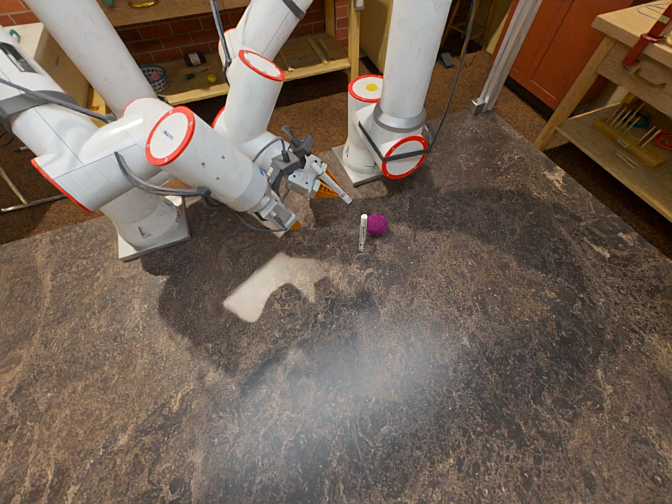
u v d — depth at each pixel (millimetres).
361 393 563
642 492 485
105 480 501
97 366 596
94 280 698
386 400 557
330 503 480
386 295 668
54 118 347
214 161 358
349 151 828
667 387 565
